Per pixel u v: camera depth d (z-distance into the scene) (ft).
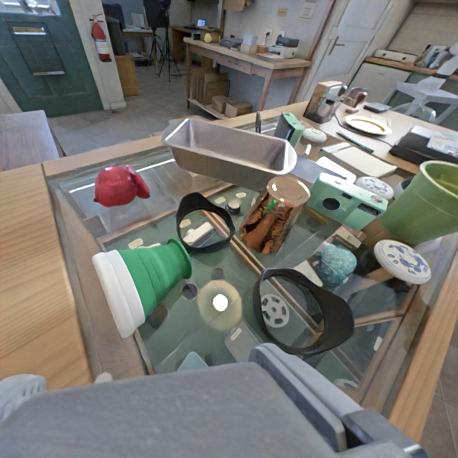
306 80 6.523
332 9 5.277
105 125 7.934
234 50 6.418
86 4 6.493
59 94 7.647
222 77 8.630
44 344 0.612
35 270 0.770
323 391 0.180
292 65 5.708
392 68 7.324
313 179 1.366
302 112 2.331
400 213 0.985
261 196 0.780
